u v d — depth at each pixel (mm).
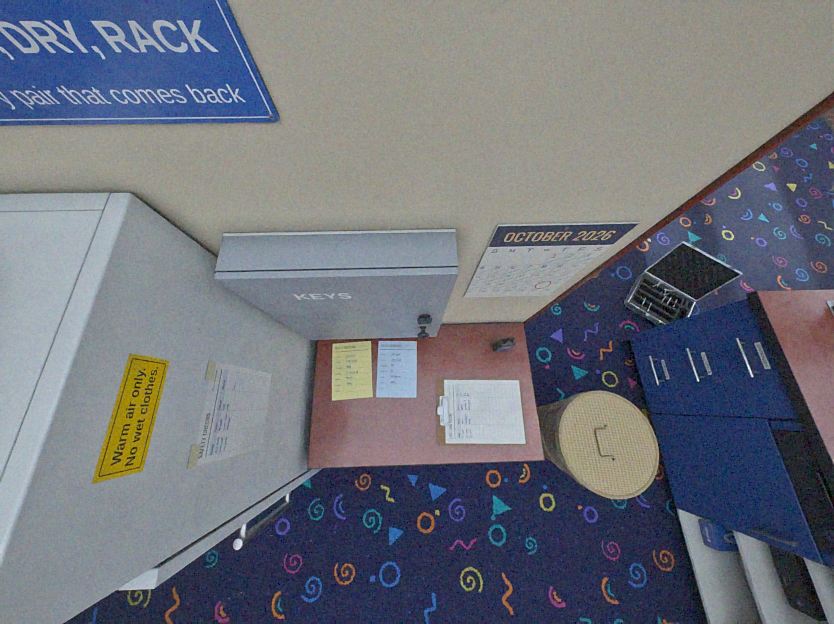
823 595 1064
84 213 392
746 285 2195
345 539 1649
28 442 301
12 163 360
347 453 984
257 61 263
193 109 299
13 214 390
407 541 1649
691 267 1985
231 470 613
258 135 334
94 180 391
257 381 724
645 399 1899
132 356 400
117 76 268
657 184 430
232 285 509
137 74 267
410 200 447
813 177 2543
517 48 259
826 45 264
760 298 1186
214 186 407
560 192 440
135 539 399
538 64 272
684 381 1543
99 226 386
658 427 1713
